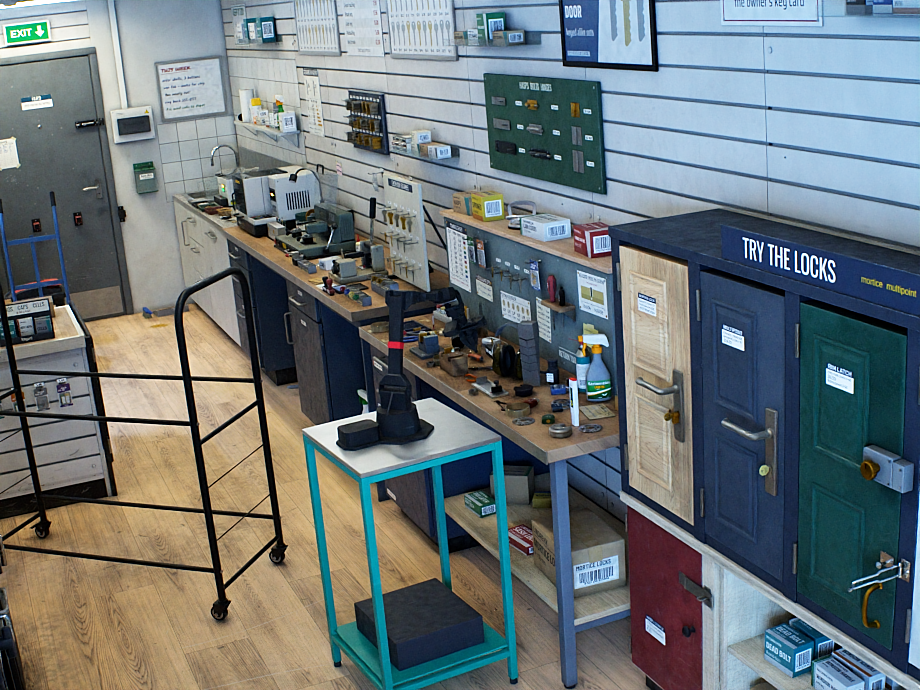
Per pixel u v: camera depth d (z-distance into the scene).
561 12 4.163
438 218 5.642
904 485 2.396
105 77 8.720
